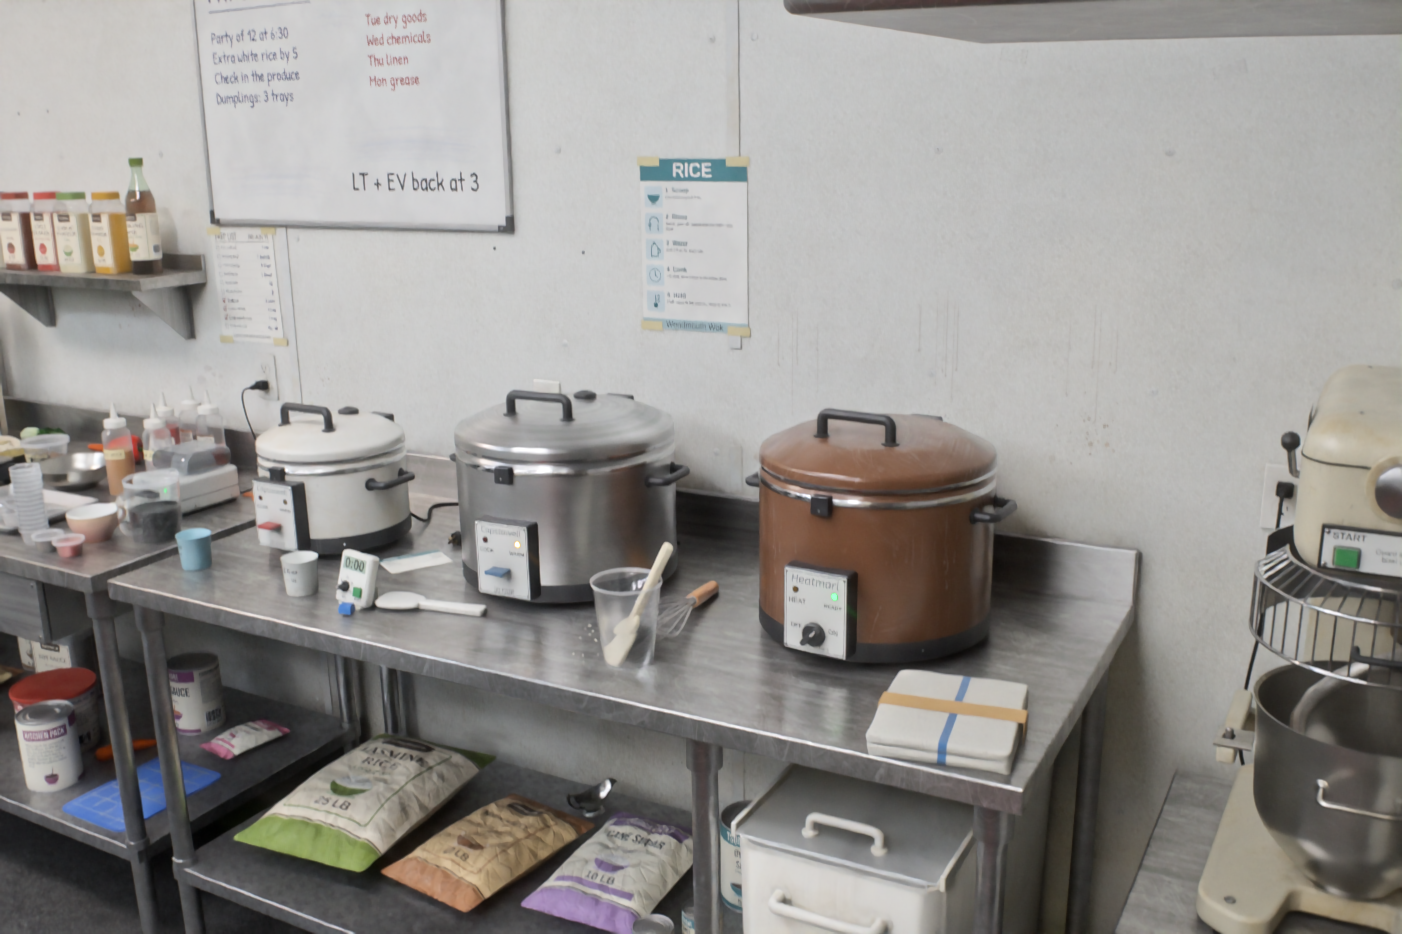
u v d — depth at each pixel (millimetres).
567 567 2299
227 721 3350
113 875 3115
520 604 2362
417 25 2772
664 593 2407
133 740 3186
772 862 1925
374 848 2626
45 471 3177
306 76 2951
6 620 2737
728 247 2556
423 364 3001
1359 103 1980
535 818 2702
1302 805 1749
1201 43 2067
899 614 2019
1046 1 210
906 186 2359
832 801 2300
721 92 2487
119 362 3518
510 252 2810
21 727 2948
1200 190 2122
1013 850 2195
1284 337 2114
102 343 3534
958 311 2369
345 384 3133
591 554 2301
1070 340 2284
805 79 2401
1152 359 2225
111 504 2797
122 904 2997
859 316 2463
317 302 3113
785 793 2108
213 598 2409
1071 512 2358
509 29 2677
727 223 2545
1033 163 2241
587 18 2585
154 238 3162
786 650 2142
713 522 2690
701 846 2000
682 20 2489
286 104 3000
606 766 3028
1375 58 1954
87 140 3372
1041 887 2566
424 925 2485
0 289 3462
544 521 2277
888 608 2016
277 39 2967
